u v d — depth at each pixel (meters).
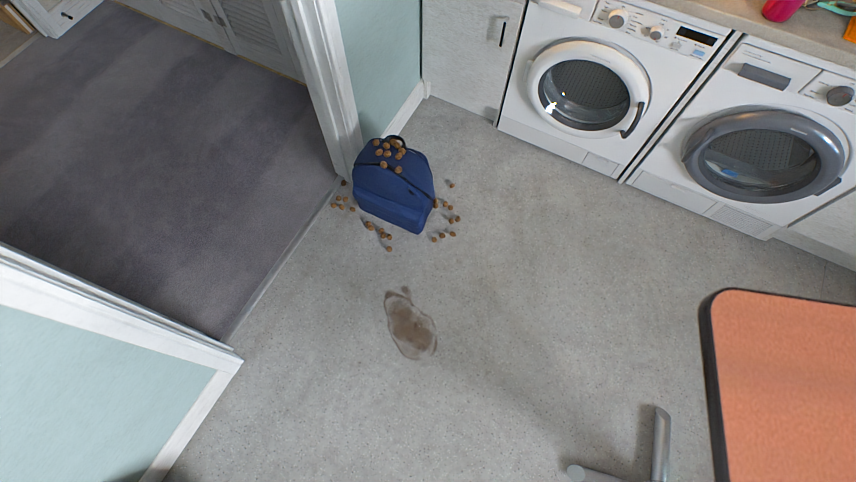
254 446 1.569
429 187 1.650
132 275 1.837
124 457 1.289
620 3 1.347
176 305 1.783
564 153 2.039
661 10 1.307
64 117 2.182
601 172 2.023
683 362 1.692
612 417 1.610
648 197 1.996
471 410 1.619
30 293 0.782
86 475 1.169
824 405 0.661
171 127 2.157
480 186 2.019
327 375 1.670
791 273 1.844
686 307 1.783
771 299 0.729
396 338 1.729
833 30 1.188
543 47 1.620
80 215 1.954
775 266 1.857
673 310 1.777
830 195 1.545
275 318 1.762
